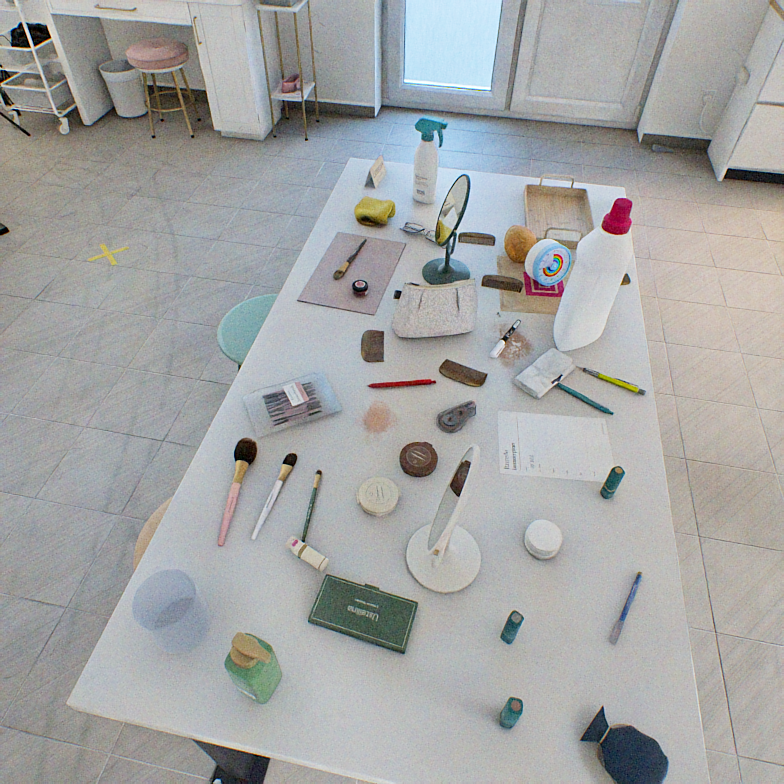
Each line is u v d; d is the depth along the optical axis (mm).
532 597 891
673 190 3242
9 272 2662
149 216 2992
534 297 1378
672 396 2203
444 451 1073
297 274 1427
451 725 772
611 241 1129
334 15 3445
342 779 1372
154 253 2776
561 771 739
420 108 3930
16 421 2080
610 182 3292
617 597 892
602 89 3627
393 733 765
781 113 2993
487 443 1087
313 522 972
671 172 3380
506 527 970
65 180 3226
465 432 1104
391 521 975
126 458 1979
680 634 856
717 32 3136
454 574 902
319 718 776
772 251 2856
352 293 1375
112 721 1447
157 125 3706
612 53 3476
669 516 988
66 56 3391
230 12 3040
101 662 819
